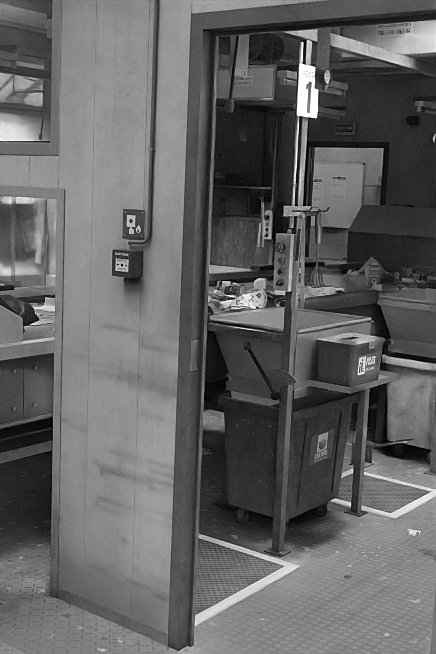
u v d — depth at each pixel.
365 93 9.689
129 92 3.082
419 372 5.404
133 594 3.287
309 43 3.746
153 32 2.978
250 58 7.014
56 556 3.514
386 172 9.622
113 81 3.121
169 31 2.955
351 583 3.788
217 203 9.980
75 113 3.244
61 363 3.401
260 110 7.370
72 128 3.259
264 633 3.330
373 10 2.515
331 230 11.698
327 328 4.130
